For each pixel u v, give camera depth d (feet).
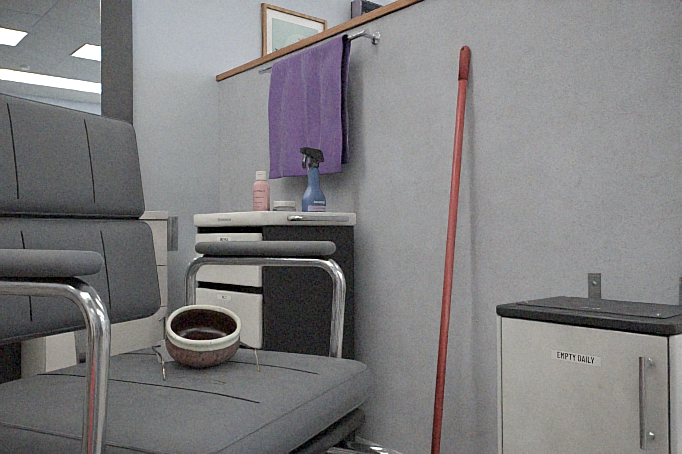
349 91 6.782
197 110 8.857
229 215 5.877
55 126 3.425
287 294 5.728
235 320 3.218
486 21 5.368
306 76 6.906
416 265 6.012
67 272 1.947
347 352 6.279
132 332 7.027
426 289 5.911
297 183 7.537
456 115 5.435
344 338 6.251
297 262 3.763
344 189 6.850
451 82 5.670
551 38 4.885
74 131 3.542
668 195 4.206
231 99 8.770
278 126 7.418
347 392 3.041
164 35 8.539
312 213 5.895
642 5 4.338
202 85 8.914
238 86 8.620
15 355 7.189
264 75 8.105
